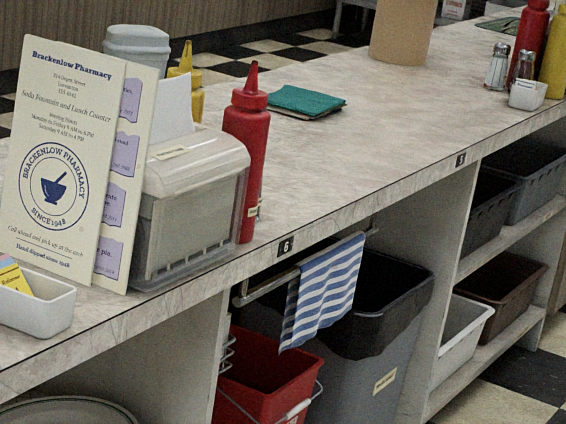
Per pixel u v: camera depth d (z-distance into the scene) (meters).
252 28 6.454
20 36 4.903
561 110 2.667
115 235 1.398
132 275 1.417
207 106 2.226
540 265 3.177
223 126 1.561
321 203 1.805
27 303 1.268
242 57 6.129
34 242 1.449
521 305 3.122
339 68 2.661
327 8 7.120
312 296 1.854
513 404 2.984
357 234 1.951
